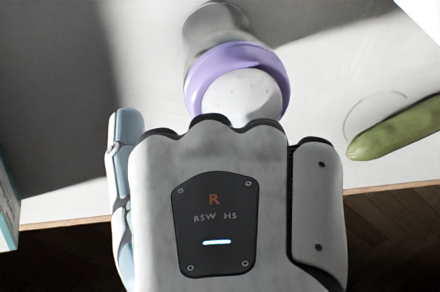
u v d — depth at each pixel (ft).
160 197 0.599
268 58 1.230
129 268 0.587
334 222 0.567
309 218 0.560
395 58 1.715
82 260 6.284
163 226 0.570
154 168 0.632
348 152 1.817
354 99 1.792
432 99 1.791
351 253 7.236
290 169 0.615
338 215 0.579
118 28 1.467
